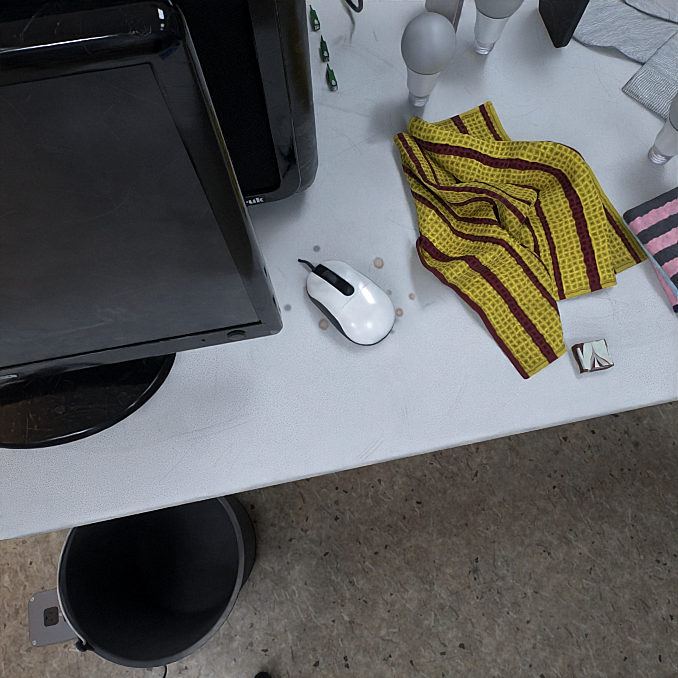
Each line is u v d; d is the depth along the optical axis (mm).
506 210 558
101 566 949
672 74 657
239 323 456
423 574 1078
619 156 640
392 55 688
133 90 219
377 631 1048
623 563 1079
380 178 635
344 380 564
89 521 531
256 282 389
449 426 549
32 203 270
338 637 1046
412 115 661
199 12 357
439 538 1097
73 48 195
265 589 1073
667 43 668
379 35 698
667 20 689
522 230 603
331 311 556
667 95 655
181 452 544
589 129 652
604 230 582
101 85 214
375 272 600
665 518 1104
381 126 657
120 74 211
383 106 665
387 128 656
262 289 401
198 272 364
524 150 588
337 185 633
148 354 478
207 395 561
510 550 1089
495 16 604
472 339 576
